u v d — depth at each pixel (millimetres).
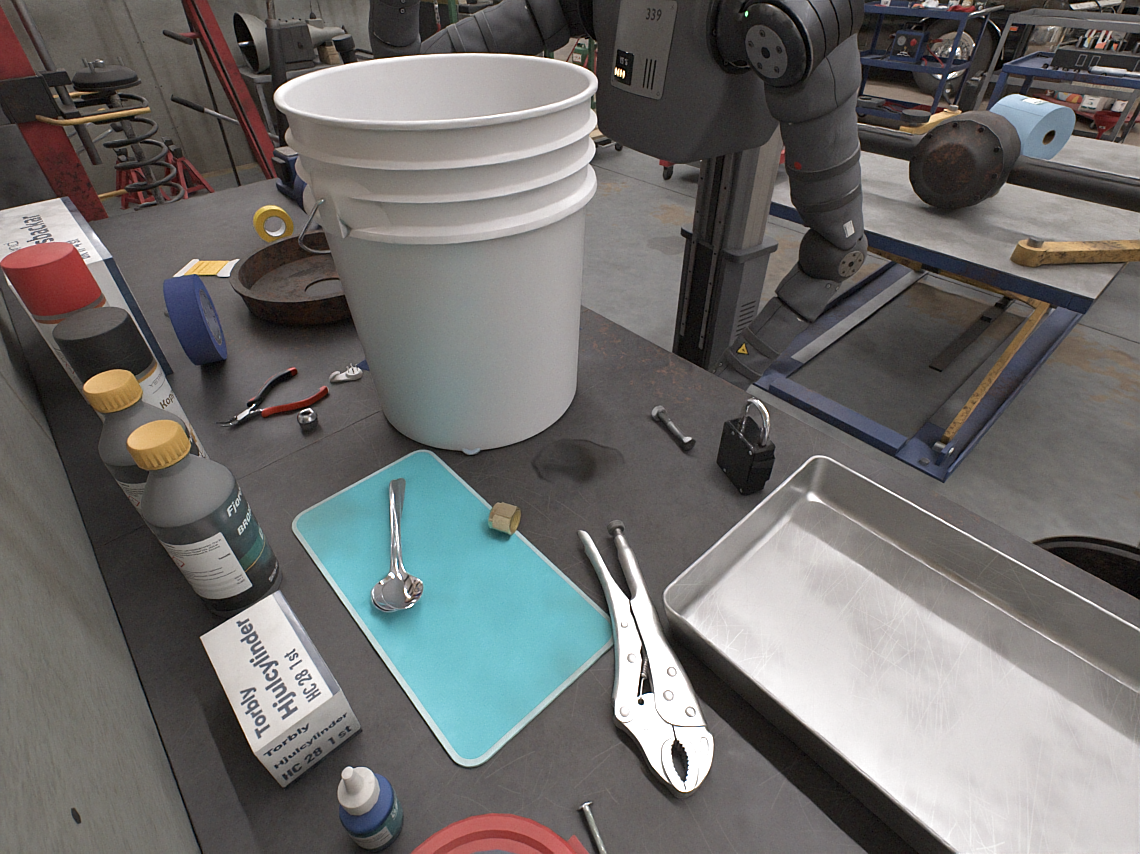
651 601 530
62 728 314
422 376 636
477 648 514
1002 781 429
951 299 2768
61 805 269
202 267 1089
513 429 698
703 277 1153
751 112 818
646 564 582
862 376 2316
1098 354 2411
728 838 408
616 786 434
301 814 423
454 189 499
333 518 627
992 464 1939
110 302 749
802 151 753
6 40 1288
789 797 427
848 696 477
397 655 510
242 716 409
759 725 465
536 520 626
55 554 477
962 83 4658
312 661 439
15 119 1342
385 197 502
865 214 1842
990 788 426
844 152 749
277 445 721
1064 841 401
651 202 3754
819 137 730
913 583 557
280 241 1057
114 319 564
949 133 1711
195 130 4147
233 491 489
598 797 428
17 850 221
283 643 450
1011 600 531
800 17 619
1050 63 2964
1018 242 1565
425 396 655
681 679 476
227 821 420
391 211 513
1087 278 1504
